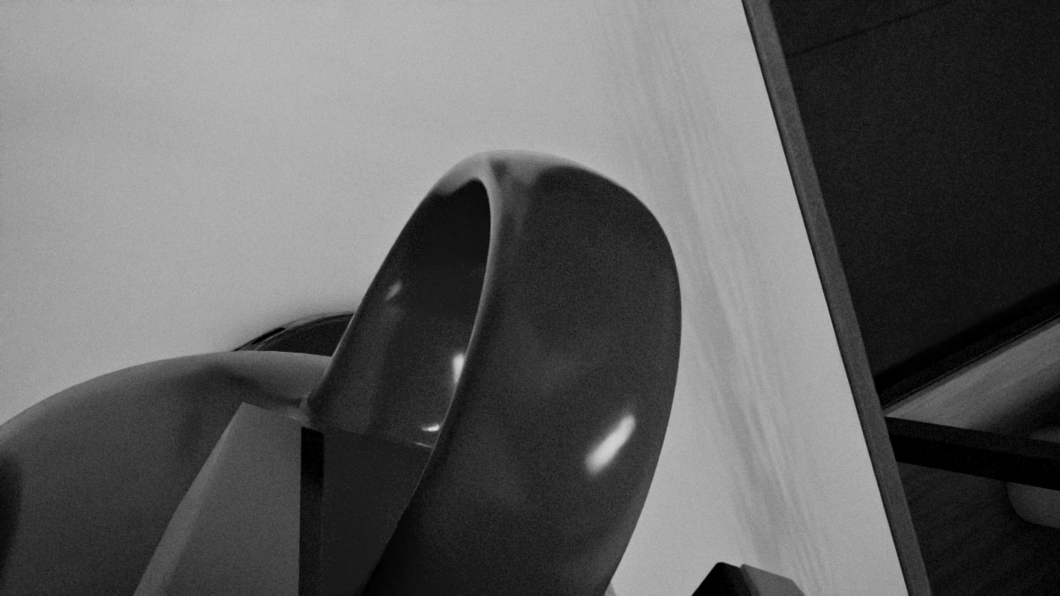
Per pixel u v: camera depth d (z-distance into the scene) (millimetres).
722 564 124
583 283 112
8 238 360
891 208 1743
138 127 375
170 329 384
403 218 418
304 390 172
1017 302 1880
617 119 456
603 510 105
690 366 480
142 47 374
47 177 364
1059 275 1921
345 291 410
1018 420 1702
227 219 390
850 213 1707
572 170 131
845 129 1692
